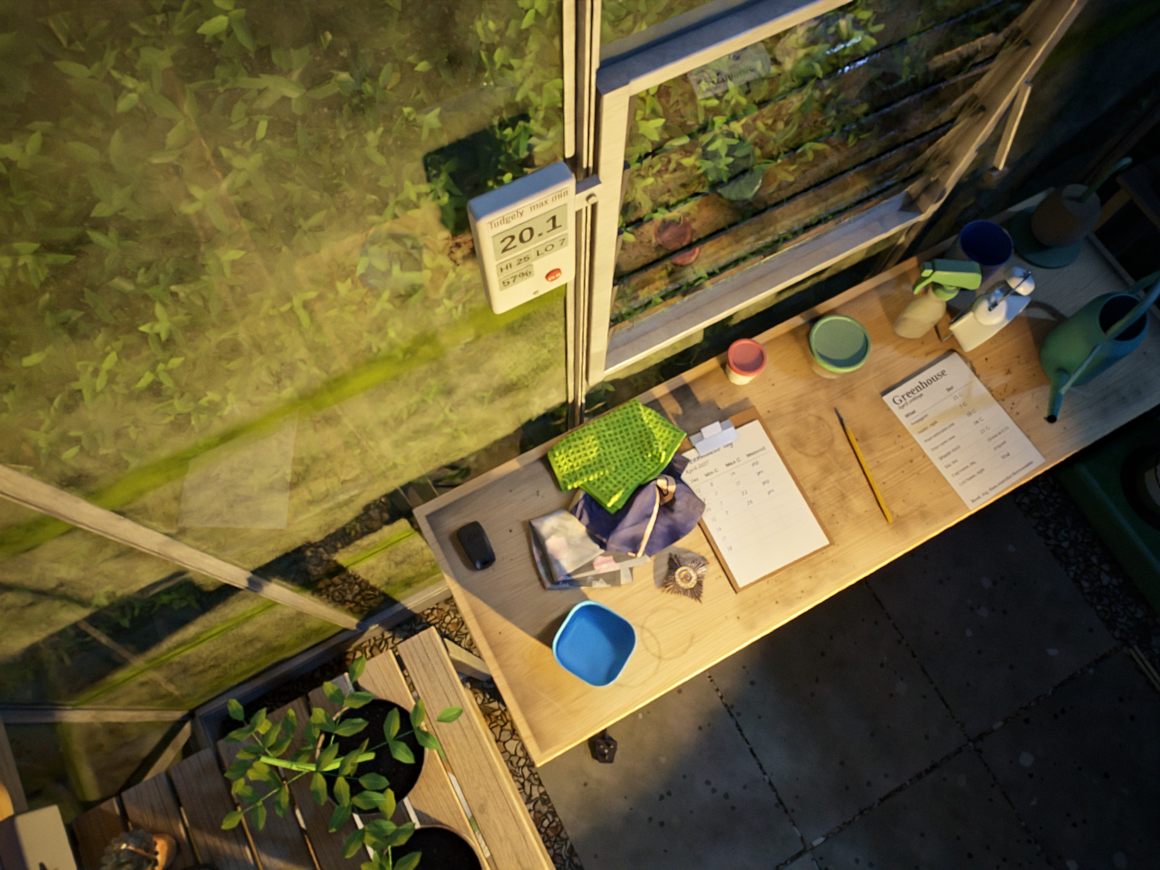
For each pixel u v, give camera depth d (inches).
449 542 45.23
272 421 50.33
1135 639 75.26
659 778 70.36
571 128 25.26
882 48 50.92
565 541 45.00
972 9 49.14
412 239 43.99
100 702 71.56
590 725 42.19
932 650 74.47
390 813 31.76
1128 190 57.24
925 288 51.24
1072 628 75.40
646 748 71.15
